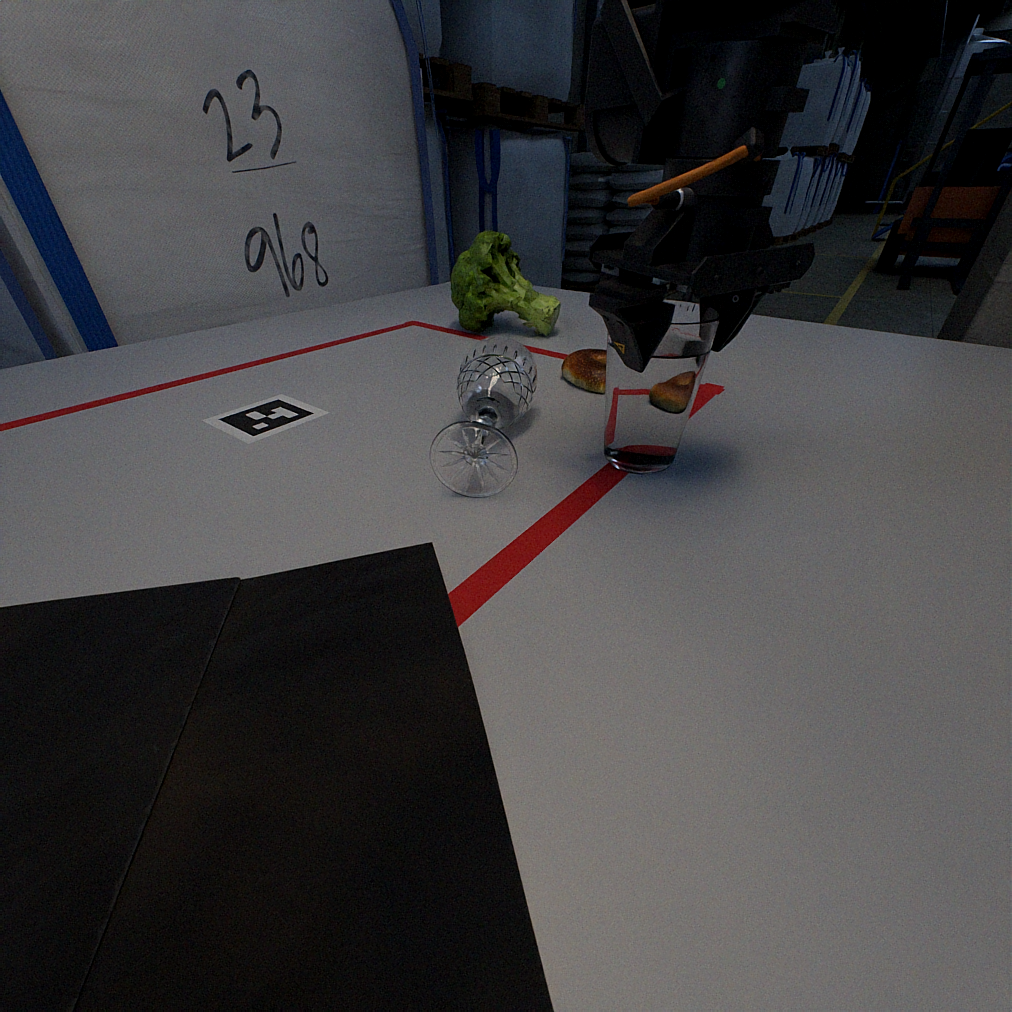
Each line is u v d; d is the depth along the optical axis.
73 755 0.197
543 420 0.481
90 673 0.230
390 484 0.379
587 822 0.178
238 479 0.386
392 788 0.186
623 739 0.204
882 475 0.388
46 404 0.520
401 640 0.247
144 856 0.168
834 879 0.163
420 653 0.240
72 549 0.312
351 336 0.751
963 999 0.139
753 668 0.234
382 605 0.268
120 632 0.251
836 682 0.227
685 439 0.444
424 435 0.453
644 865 0.166
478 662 0.237
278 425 0.472
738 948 0.148
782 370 0.607
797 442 0.438
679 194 0.261
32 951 0.146
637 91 0.264
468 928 0.151
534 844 0.172
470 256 0.683
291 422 0.478
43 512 0.348
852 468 0.398
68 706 0.215
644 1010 0.137
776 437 0.447
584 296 1.014
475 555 0.306
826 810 0.181
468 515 0.343
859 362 0.634
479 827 0.175
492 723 0.210
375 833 0.174
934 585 0.282
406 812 0.179
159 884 0.161
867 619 0.260
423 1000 0.138
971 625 0.256
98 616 0.260
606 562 0.300
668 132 0.278
